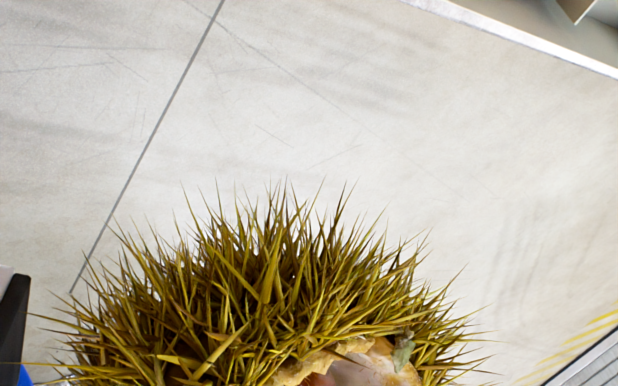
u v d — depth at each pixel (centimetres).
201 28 154.9
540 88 218.9
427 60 189.9
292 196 214.1
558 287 354.5
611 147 264.4
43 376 239.7
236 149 188.9
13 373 9.2
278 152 196.2
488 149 234.4
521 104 221.7
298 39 167.6
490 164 242.0
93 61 151.1
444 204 251.0
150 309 9.0
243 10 155.4
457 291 312.6
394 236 255.2
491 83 207.9
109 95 159.6
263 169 199.4
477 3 41.2
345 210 230.6
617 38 55.0
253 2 154.8
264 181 203.6
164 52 156.1
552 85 220.0
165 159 181.8
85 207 184.4
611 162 273.5
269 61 169.5
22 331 9.2
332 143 201.9
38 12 137.8
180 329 7.9
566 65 214.8
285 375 8.3
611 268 361.7
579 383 461.8
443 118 212.3
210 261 9.0
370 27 173.2
